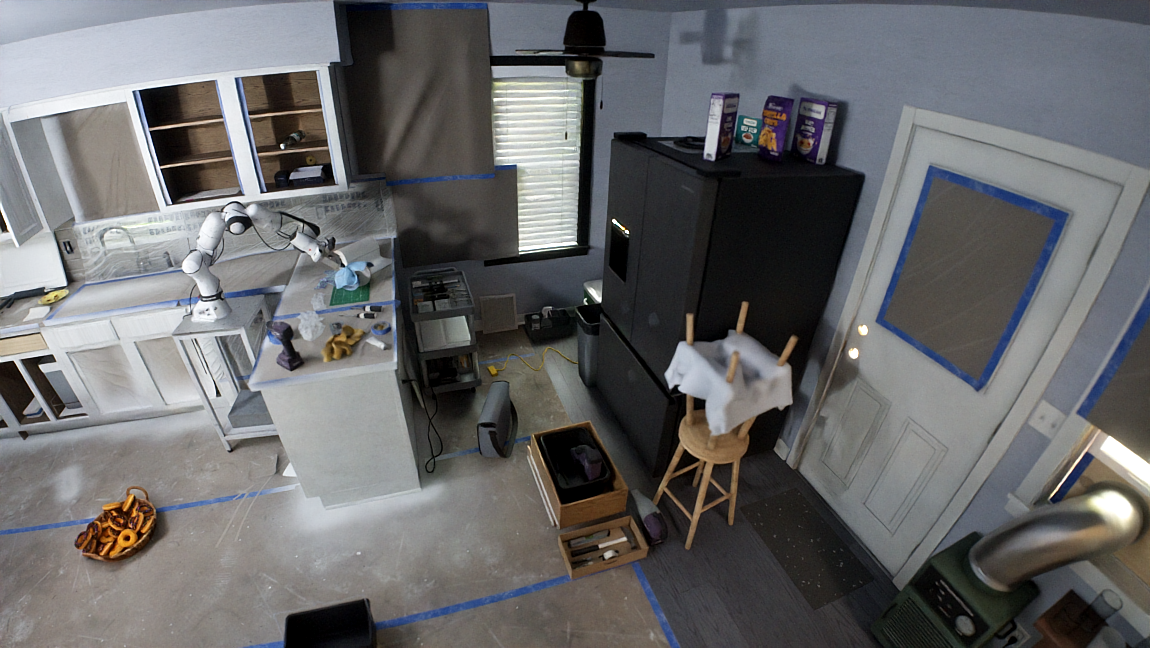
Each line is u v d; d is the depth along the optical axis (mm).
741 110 2799
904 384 2013
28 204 2276
